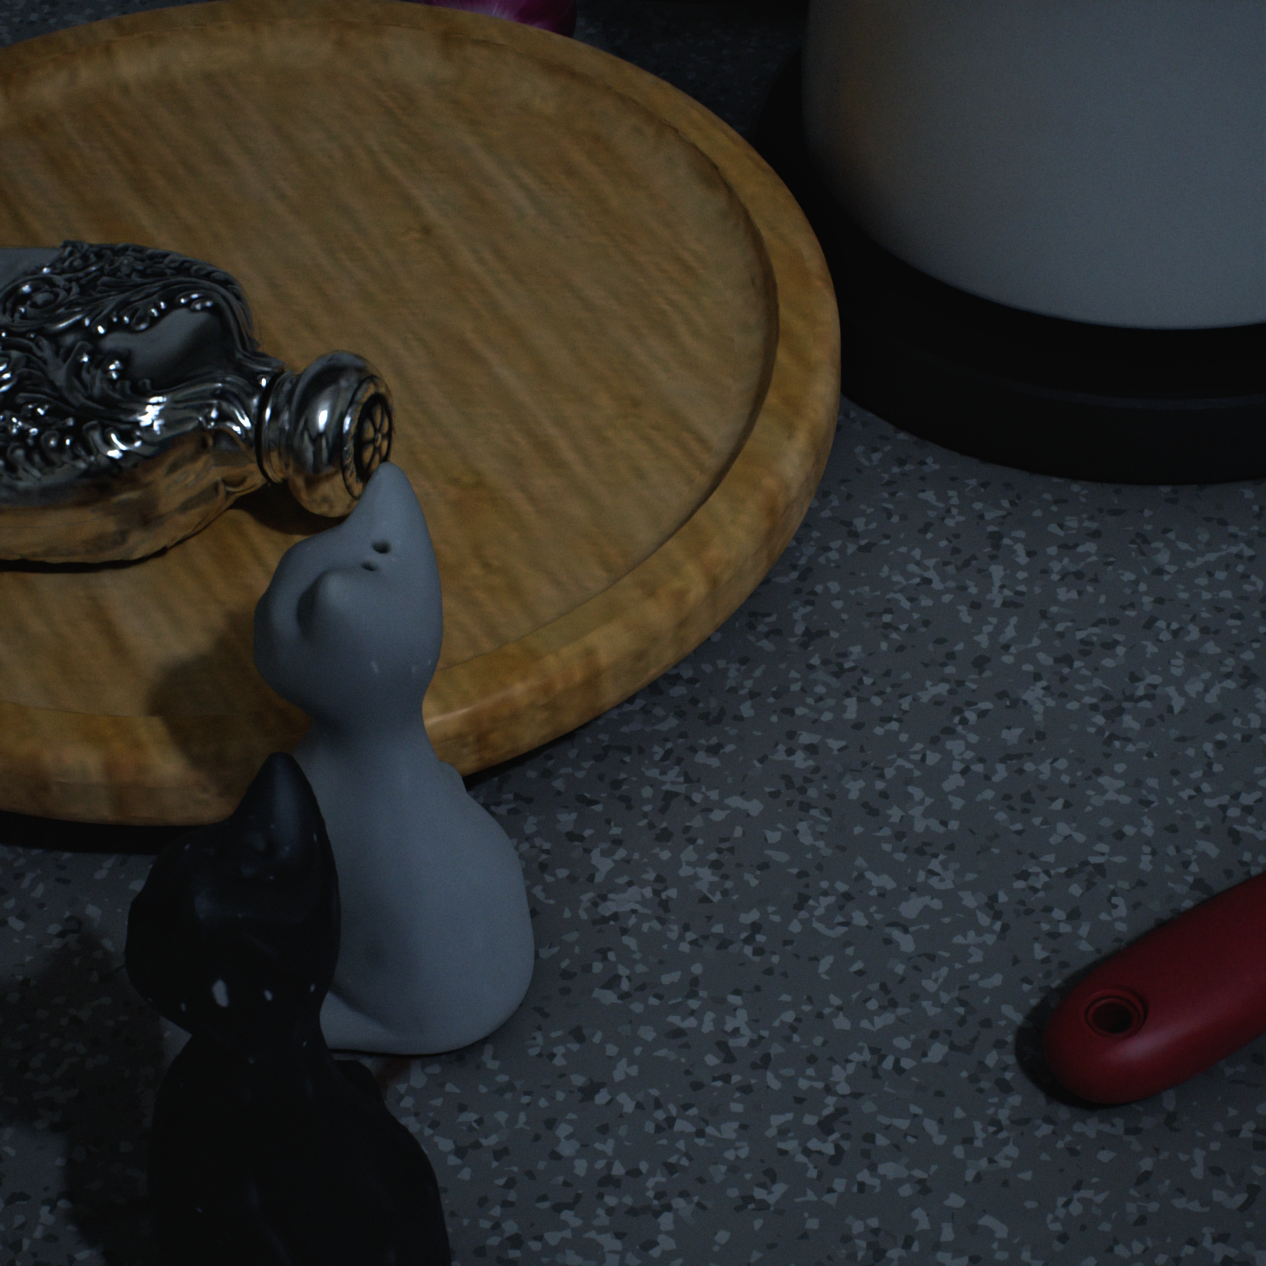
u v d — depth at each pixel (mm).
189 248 764
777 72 821
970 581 725
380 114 797
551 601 680
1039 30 696
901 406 756
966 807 679
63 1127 630
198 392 675
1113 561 728
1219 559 728
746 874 668
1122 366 737
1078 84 699
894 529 738
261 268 758
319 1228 562
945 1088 629
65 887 672
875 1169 617
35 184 783
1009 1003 643
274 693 665
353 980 624
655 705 702
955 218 731
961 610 719
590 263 755
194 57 811
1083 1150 618
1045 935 655
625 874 669
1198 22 686
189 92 806
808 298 729
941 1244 605
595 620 662
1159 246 717
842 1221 609
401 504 586
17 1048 643
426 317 744
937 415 750
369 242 763
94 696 666
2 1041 645
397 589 575
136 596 685
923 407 752
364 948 619
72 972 656
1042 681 703
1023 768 686
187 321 687
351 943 619
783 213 750
